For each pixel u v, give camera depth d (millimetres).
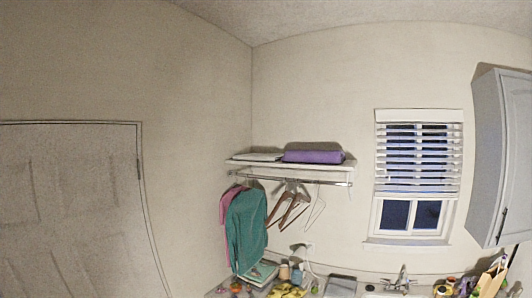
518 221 293
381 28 923
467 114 691
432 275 755
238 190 1201
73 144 433
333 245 1156
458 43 656
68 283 294
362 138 1054
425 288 742
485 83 495
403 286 829
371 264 1013
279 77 1318
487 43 516
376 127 1062
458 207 727
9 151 176
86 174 481
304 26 1104
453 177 736
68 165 415
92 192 498
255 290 1037
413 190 887
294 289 977
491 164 493
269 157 1071
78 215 427
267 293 1008
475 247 612
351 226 1095
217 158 1139
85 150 479
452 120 736
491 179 483
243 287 1064
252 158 1110
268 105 1374
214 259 1070
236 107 1291
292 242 1316
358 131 1064
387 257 959
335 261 1146
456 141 784
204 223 1026
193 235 945
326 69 1141
